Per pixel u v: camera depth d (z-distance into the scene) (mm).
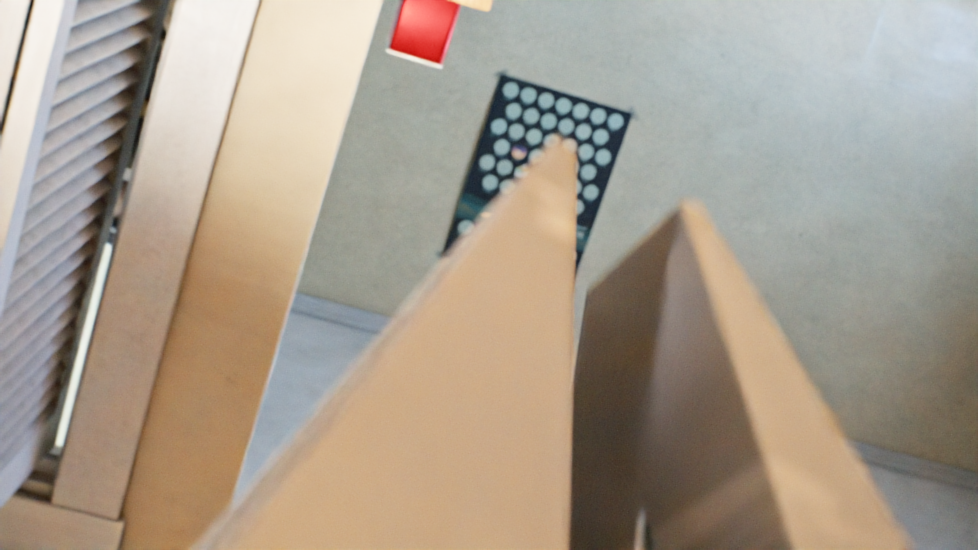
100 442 2022
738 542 78
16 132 1535
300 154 1945
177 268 1957
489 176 4733
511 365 72
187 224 1940
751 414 80
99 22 1685
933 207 4896
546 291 78
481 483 65
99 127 1829
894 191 4868
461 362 70
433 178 4724
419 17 1955
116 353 1985
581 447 94
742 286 90
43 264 1768
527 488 66
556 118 4696
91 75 1707
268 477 79
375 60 4595
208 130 1906
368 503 60
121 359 1989
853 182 4846
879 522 80
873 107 4775
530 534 64
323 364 4451
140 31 1857
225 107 1898
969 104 4799
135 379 1999
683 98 4713
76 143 1745
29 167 1565
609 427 92
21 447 1916
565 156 89
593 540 89
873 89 4756
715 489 81
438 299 72
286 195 1960
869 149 4817
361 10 1895
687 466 84
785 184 4828
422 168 4711
